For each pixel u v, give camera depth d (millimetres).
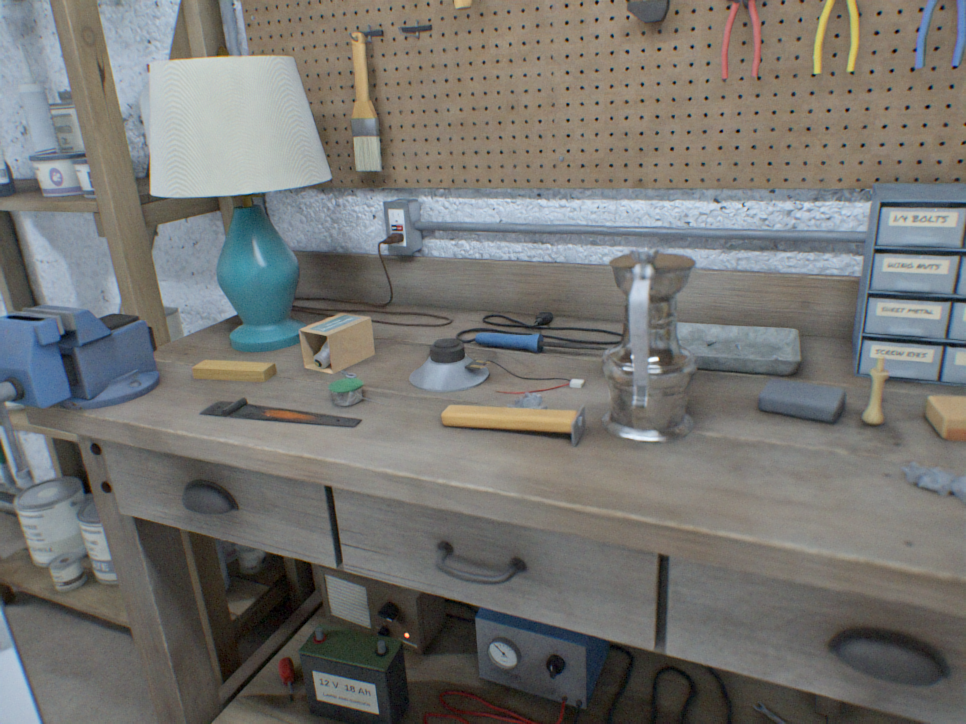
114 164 1303
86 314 1049
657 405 875
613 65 1188
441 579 923
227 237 1261
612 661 1491
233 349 1309
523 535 843
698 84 1146
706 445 871
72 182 1451
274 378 1162
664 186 1221
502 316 1391
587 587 831
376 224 1521
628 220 1302
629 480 805
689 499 762
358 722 1369
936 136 1040
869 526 700
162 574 1258
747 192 1202
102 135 1275
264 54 1455
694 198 1241
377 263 1520
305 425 988
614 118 1216
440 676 1479
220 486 1041
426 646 1561
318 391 1100
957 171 1044
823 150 1105
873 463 810
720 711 1359
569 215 1343
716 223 1240
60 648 1910
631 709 1375
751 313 1237
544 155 1288
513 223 1364
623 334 893
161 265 1822
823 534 692
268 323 1300
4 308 2167
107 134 1284
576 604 846
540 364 1153
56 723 1677
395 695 1346
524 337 1200
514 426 921
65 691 1768
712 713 1356
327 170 1244
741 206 1213
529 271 1382
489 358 1191
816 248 1187
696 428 914
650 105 1186
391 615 1507
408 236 1436
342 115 1429
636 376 849
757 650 766
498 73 1272
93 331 1062
